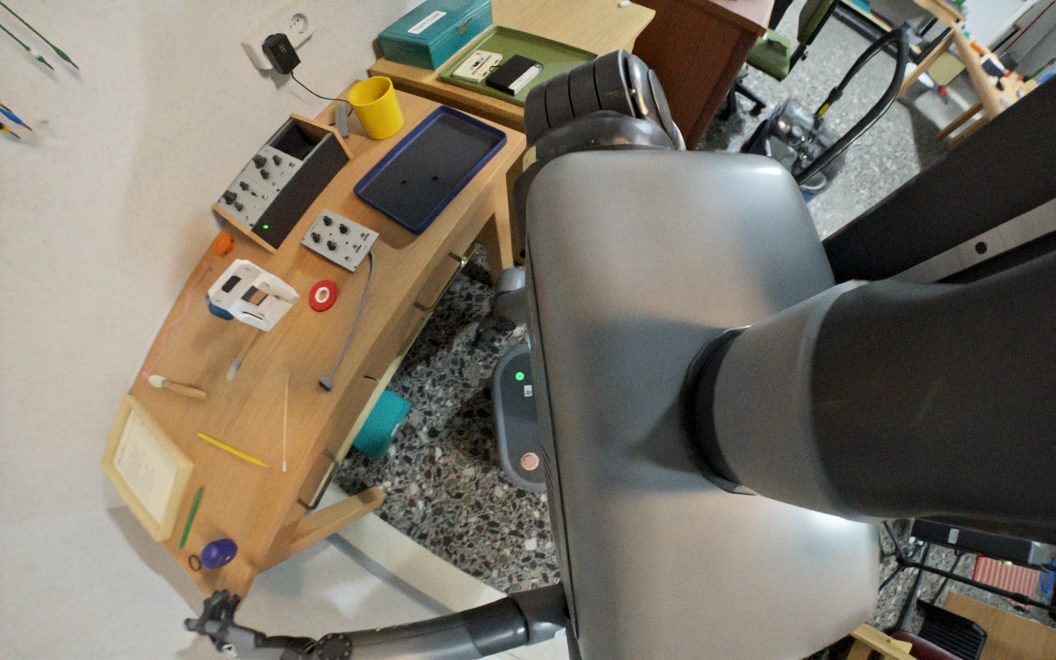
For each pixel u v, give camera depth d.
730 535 0.109
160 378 0.441
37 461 0.285
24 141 0.177
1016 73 1.930
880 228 0.136
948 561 0.922
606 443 0.123
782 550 0.106
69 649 0.191
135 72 0.263
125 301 0.404
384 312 0.493
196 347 0.475
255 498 0.414
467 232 0.644
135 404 0.424
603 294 0.135
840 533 0.106
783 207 0.148
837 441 0.053
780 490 0.075
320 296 0.500
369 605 0.803
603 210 0.144
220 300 0.380
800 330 0.070
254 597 0.564
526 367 0.973
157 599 0.374
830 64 1.853
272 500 0.415
